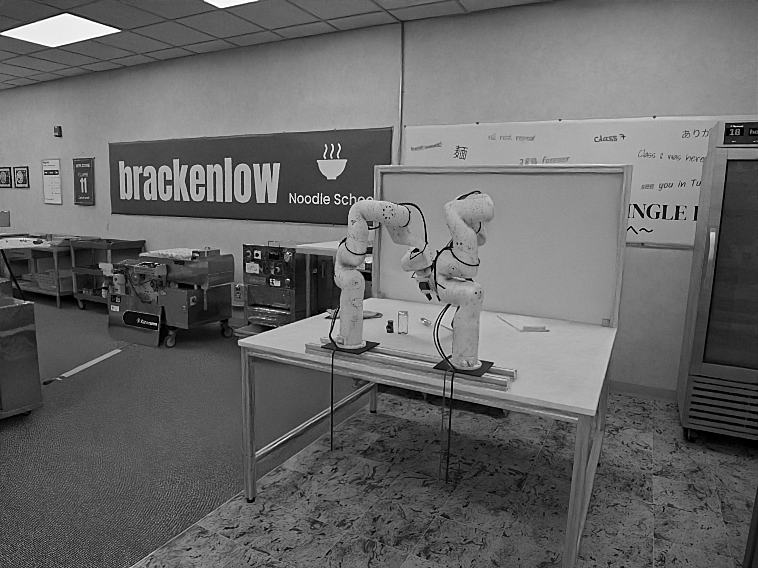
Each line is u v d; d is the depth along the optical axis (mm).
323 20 4420
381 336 2442
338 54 4742
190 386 3900
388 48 4503
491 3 3933
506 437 3185
